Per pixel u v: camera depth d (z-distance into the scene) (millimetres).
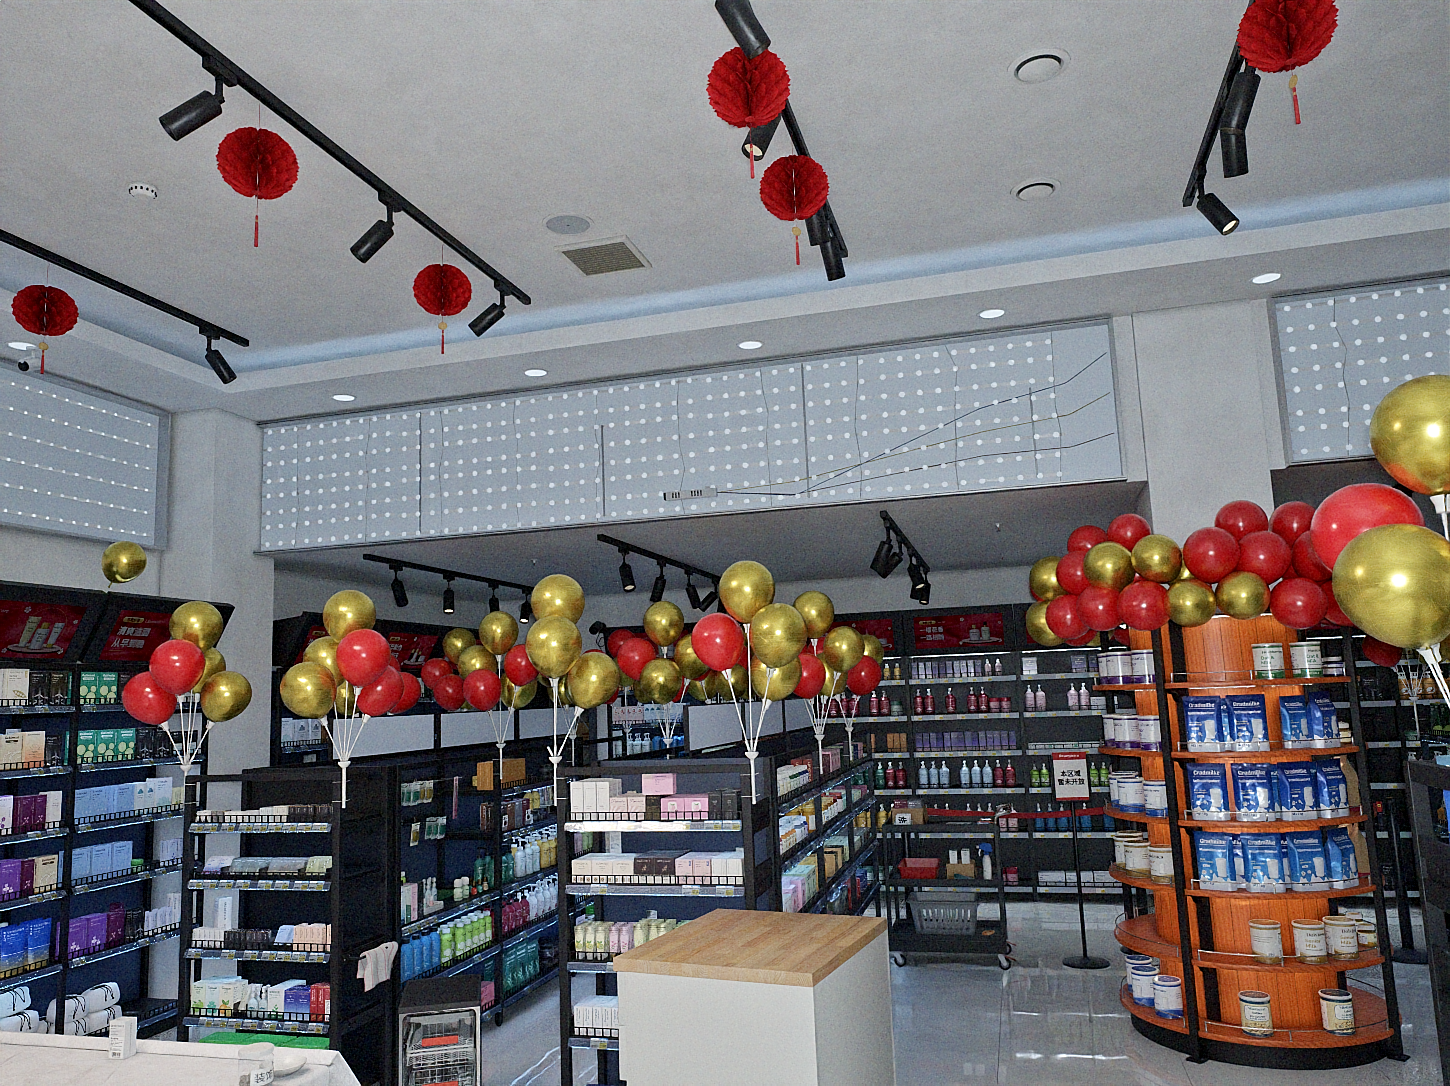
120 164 3988
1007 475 5546
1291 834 4741
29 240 4588
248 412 6631
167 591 6412
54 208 4311
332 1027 4326
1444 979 2332
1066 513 6318
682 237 4809
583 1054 5127
